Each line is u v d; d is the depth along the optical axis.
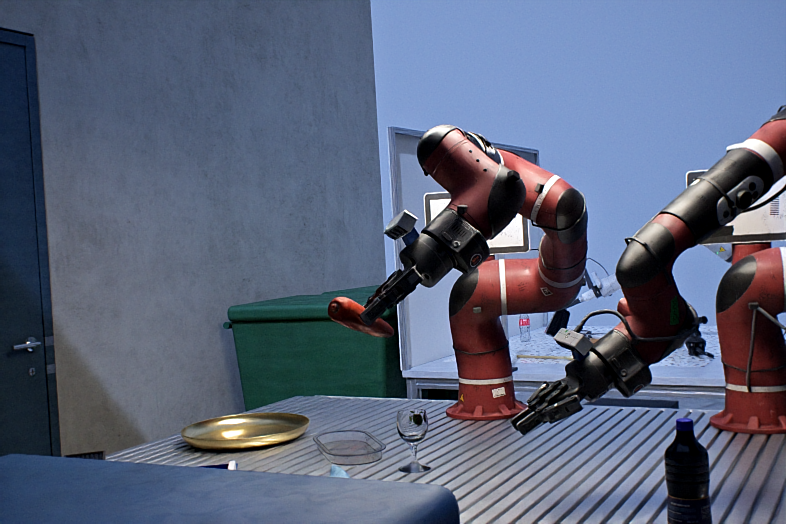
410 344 3.628
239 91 4.273
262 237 4.383
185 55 3.948
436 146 1.443
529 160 4.828
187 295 3.893
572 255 1.900
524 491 1.561
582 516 1.406
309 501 0.834
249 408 3.863
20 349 3.065
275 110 4.523
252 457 1.945
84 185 3.415
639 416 2.128
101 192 3.488
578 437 1.944
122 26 3.624
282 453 1.956
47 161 3.268
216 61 4.133
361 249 5.211
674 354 3.556
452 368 3.535
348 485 0.881
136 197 3.651
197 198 3.977
